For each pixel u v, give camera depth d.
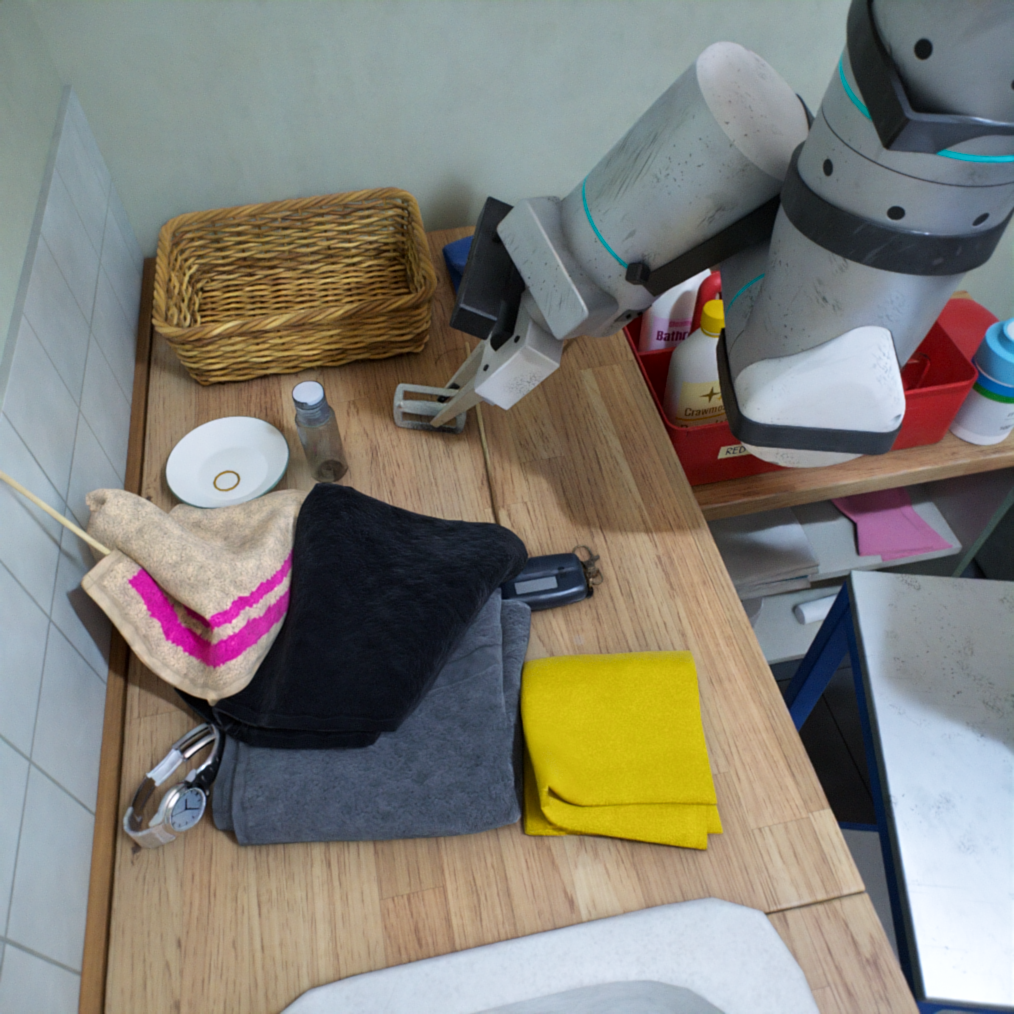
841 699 1.538
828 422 0.515
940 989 0.575
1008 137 0.355
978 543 1.319
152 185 0.925
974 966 0.583
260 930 0.551
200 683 0.592
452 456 0.795
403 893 0.563
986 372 1.010
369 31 0.849
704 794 0.574
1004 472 1.222
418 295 0.807
